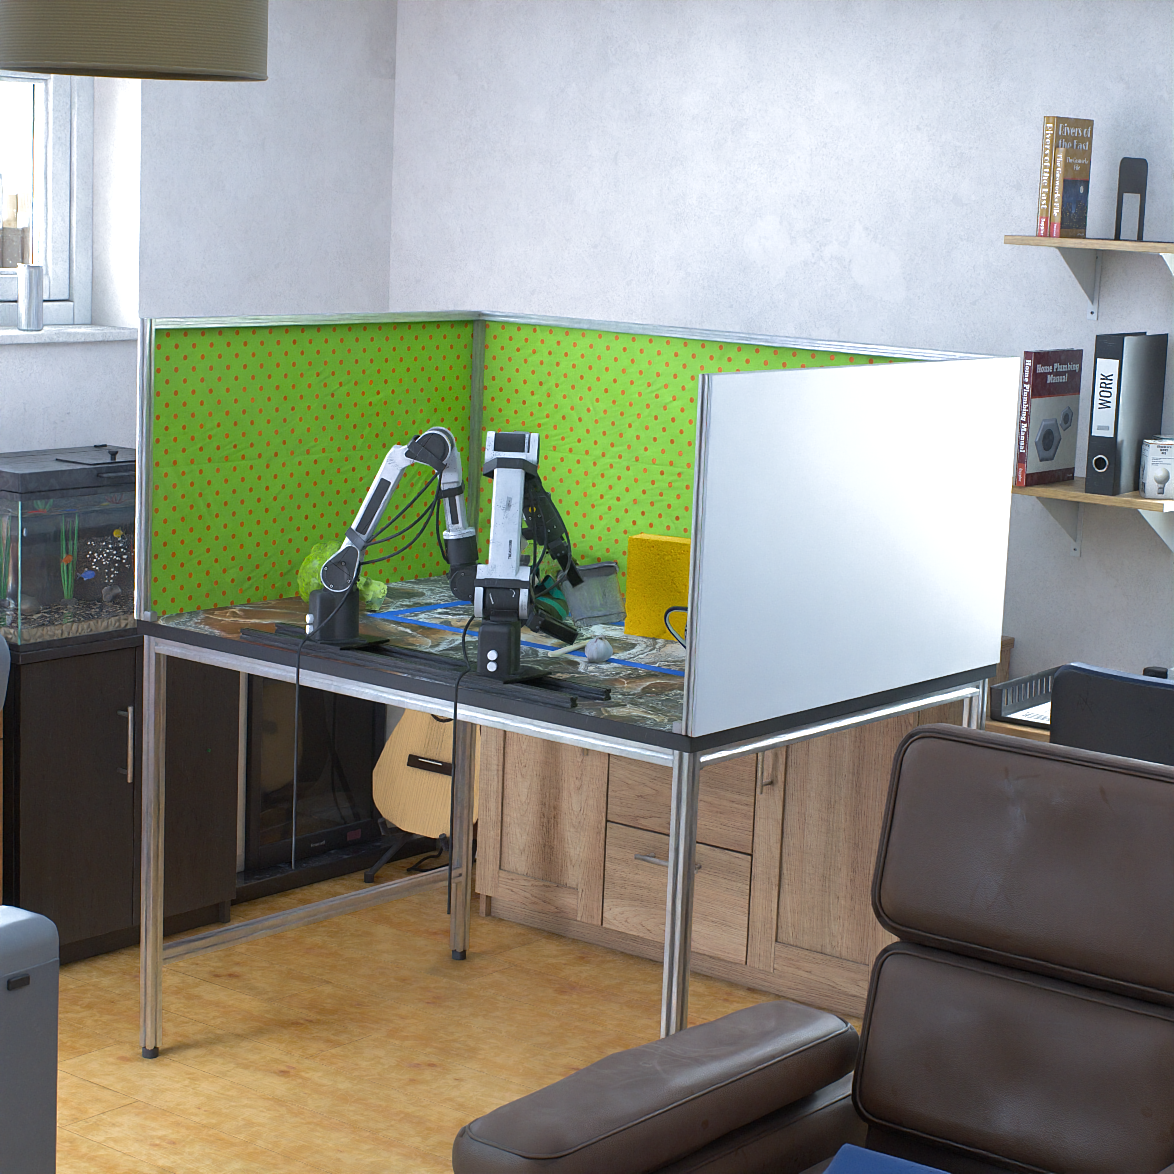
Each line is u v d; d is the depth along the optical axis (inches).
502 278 245.64
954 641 180.40
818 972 210.93
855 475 167.29
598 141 236.65
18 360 219.27
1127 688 176.74
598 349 206.92
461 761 219.37
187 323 188.43
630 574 190.42
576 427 209.22
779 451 159.98
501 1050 199.38
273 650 180.07
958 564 179.39
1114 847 126.06
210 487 193.26
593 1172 118.63
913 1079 132.01
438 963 220.60
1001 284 211.78
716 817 215.92
